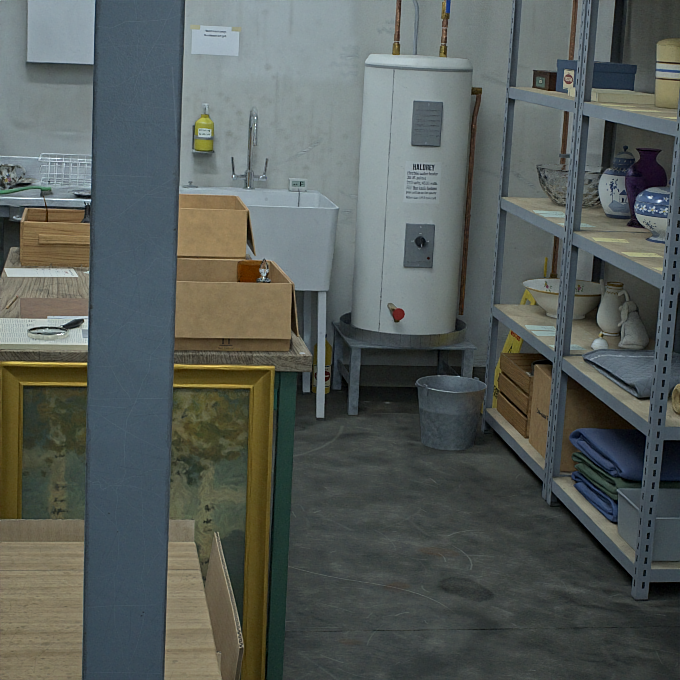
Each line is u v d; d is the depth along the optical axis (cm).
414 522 513.2
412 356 699.2
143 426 65.4
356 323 657.3
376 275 644.5
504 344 704.8
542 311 609.9
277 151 670.4
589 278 645.5
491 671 398.3
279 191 662.5
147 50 62.2
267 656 374.8
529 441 580.2
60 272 448.7
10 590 85.2
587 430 521.1
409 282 640.8
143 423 65.4
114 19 61.8
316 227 615.6
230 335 353.7
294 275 619.5
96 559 66.4
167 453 65.9
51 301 403.5
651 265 453.1
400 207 635.0
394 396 682.6
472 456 594.8
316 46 663.5
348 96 670.2
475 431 606.4
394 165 632.6
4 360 346.7
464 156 644.2
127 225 63.6
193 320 352.1
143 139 62.9
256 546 359.3
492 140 684.1
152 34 62.1
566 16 677.6
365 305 650.7
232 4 654.4
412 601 443.5
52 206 599.4
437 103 625.5
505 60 677.5
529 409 584.1
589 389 498.2
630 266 462.6
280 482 365.9
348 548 484.8
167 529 66.6
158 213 63.7
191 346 355.9
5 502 348.7
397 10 637.9
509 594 452.8
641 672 402.4
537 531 510.6
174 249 64.1
